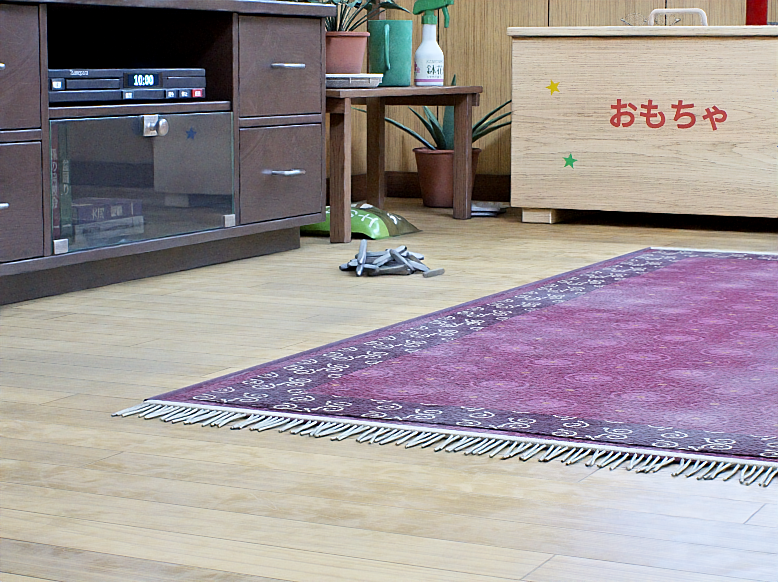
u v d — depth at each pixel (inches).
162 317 101.09
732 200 152.55
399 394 76.51
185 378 81.61
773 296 109.12
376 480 61.79
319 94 136.96
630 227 157.48
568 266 127.08
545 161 159.67
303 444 67.58
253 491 60.15
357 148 186.27
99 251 111.69
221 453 65.98
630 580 49.90
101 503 58.43
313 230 148.31
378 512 57.39
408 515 57.02
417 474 62.71
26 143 104.35
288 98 132.57
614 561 51.81
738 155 151.87
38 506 58.00
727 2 174.10
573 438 67.81
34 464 64.06
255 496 59.46
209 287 114.62
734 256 131.58
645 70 154.63
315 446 67.24
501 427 69.56
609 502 58.78
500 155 186.49
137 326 97.61
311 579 49.92
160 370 83.70
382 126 168.28
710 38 151.79
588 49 156.70
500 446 67.33
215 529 55.23
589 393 76.86
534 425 69.96
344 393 76.70
